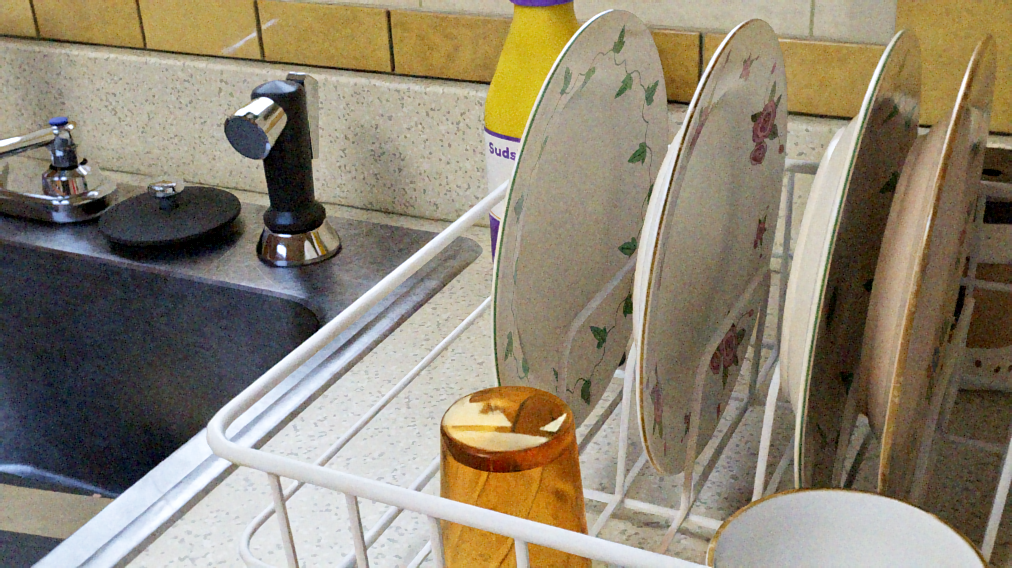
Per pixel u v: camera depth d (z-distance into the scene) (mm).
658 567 345
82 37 978
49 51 983
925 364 552
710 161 529
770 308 741
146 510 586
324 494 595
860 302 567
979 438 609
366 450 627
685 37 756
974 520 552
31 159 1046
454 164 856
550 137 520
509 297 488
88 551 561
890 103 505
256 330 808
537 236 529
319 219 827
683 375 555
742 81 517
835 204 417
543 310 552
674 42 760
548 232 539
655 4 765
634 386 669
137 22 946
